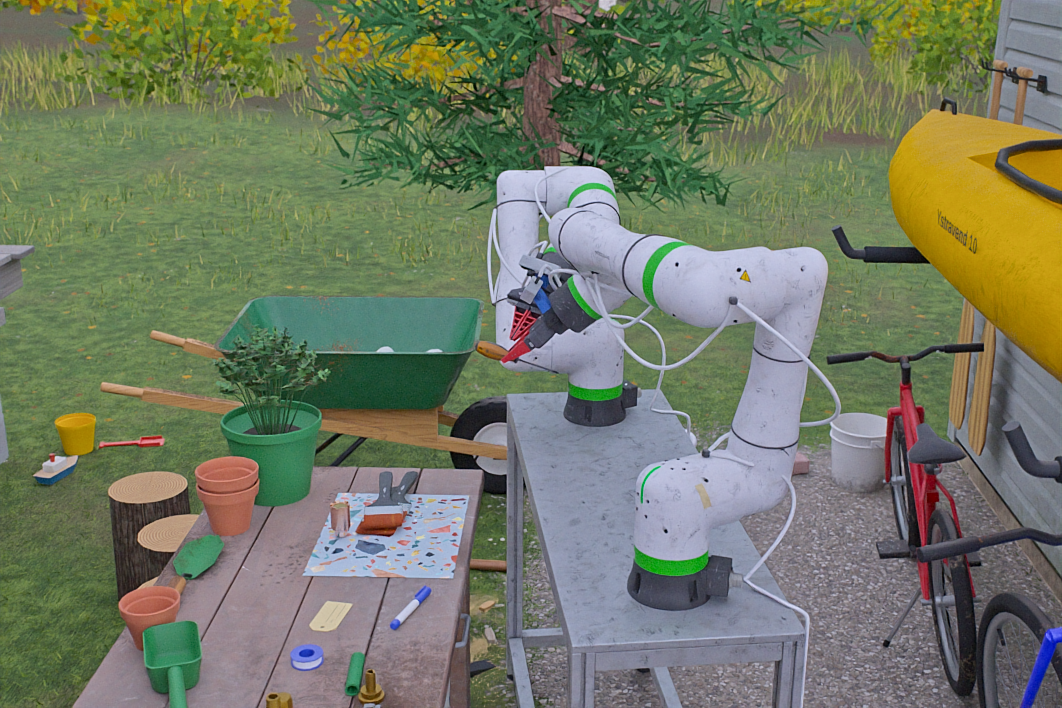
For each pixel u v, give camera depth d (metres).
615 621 2.182
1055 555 3.958
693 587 2.238
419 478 2.725
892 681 3.519
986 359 4.418
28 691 3.426
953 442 5.002
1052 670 3.587
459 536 2.454
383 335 4.750
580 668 2.123
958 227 2.529
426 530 2.477
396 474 2.736
